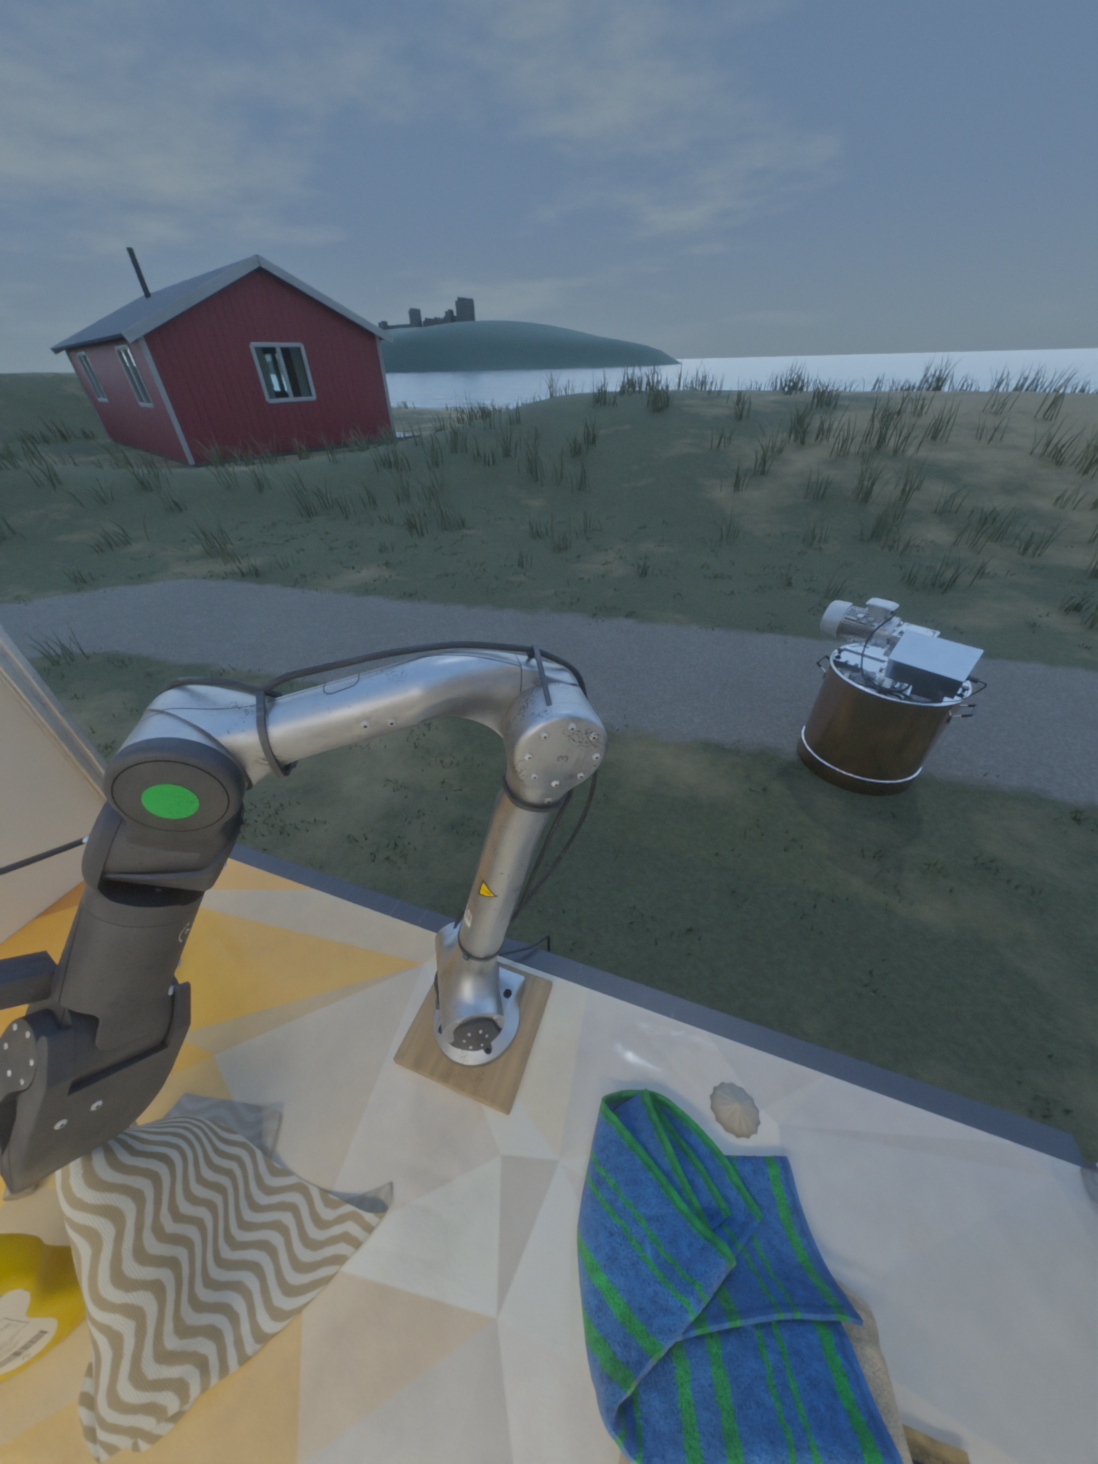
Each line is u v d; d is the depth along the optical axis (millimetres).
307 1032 598
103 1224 352
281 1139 515
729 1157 485
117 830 284
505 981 604
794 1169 488
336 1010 618
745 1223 442
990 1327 406
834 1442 317
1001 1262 435
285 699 284
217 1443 370
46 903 743
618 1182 446
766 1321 380
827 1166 489
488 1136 514
